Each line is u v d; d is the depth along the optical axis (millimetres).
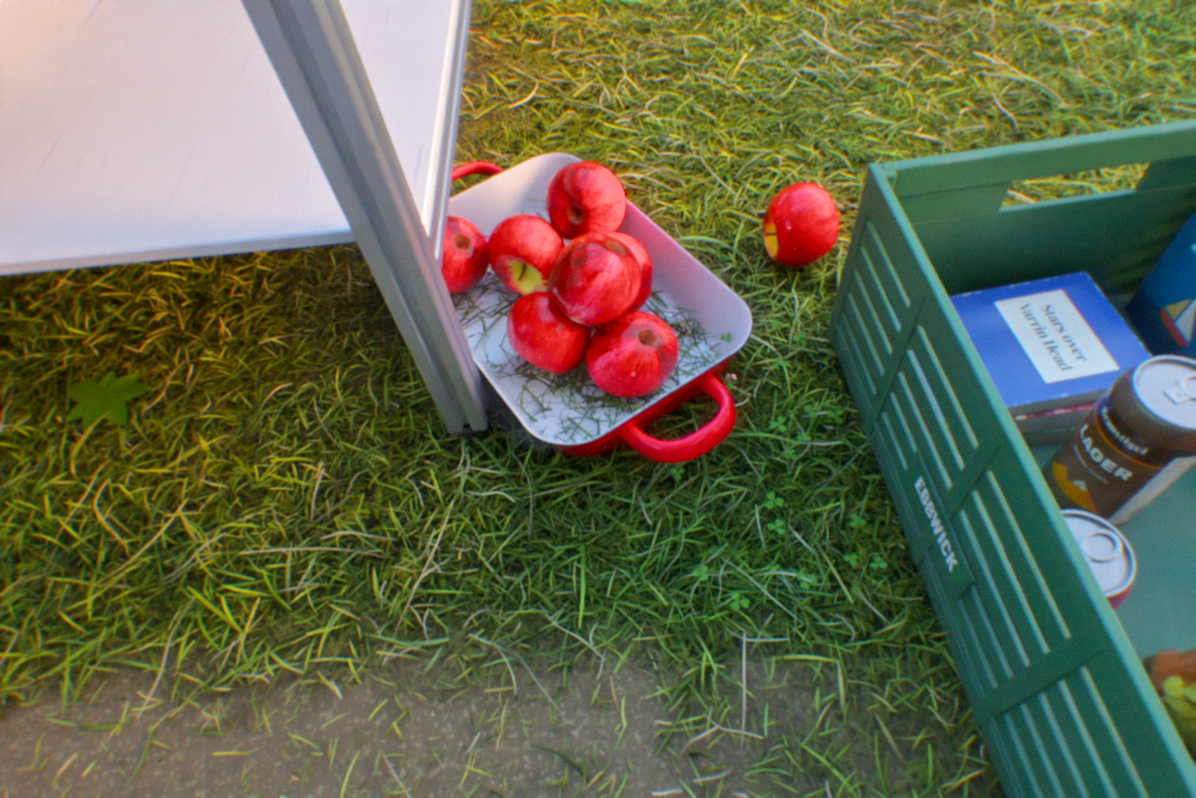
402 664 556
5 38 692
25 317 804
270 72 622
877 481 596
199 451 684
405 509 633
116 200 538
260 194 529
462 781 499
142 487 667
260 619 587
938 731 503
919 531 549
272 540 626
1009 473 411
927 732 504
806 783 491
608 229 719
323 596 594
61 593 605
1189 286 605
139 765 525
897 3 1029
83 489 667
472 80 1001
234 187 536
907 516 570
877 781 488
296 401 702
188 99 608
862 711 513
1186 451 457
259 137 569
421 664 555
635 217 741
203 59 643
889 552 578
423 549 610
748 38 991
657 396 678
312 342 751
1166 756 315
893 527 589
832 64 947
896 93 903
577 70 996
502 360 716
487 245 728
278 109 589
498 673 547
